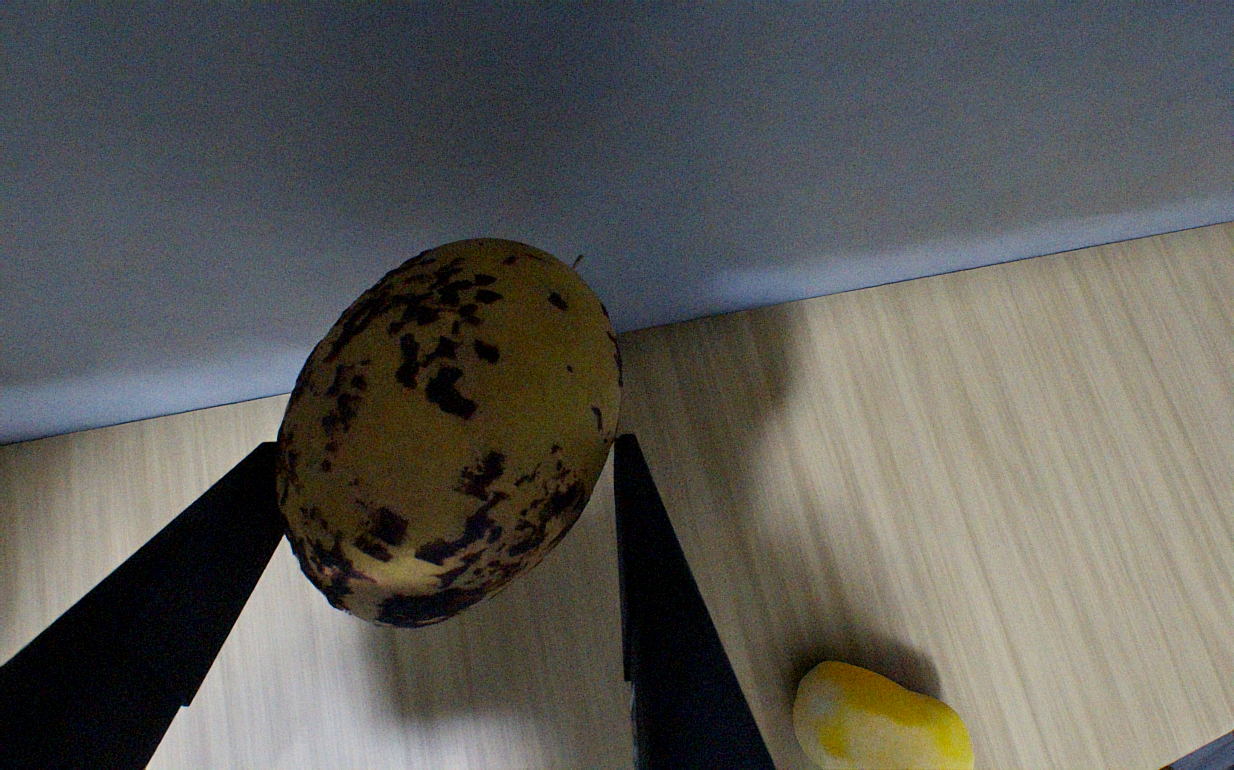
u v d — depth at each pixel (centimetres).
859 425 38.8
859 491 37.6
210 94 10.6
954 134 20.0
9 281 14.8
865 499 37.5
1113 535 41.1
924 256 36.8
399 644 29.8
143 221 13.7
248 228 15.1
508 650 30.8
